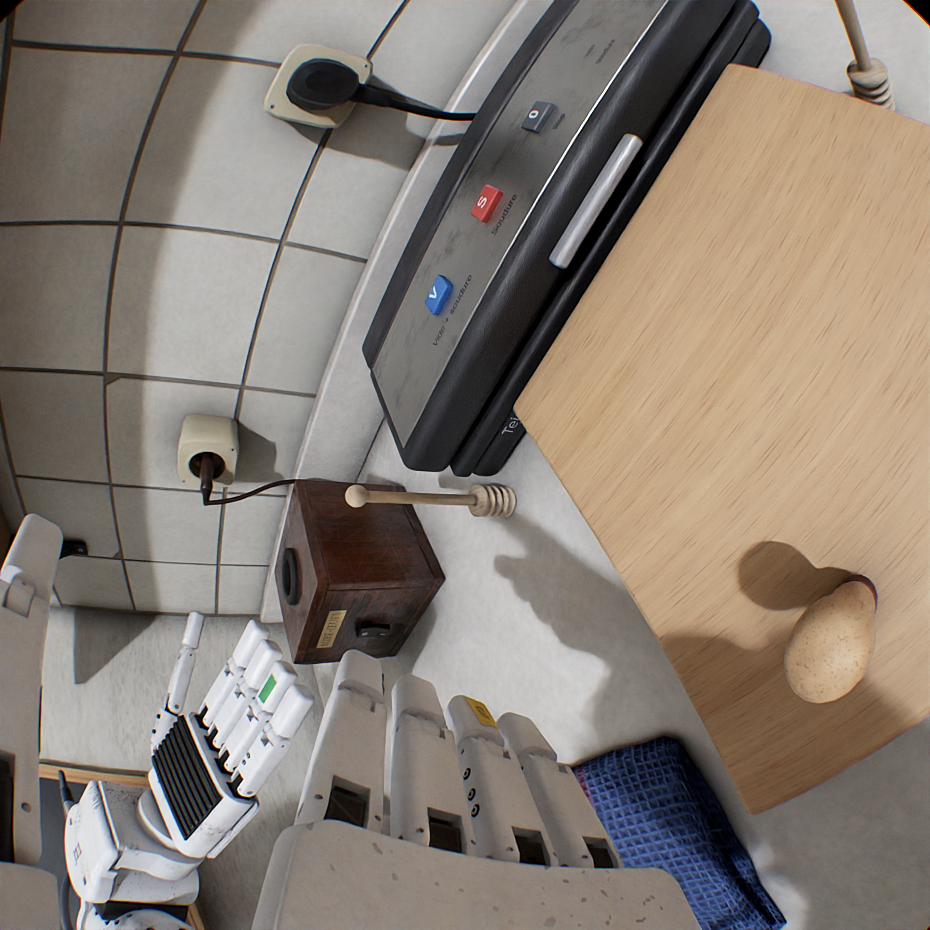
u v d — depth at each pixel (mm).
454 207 241
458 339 226
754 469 132
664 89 133
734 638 131
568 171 166
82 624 508
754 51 110
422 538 382
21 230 176
